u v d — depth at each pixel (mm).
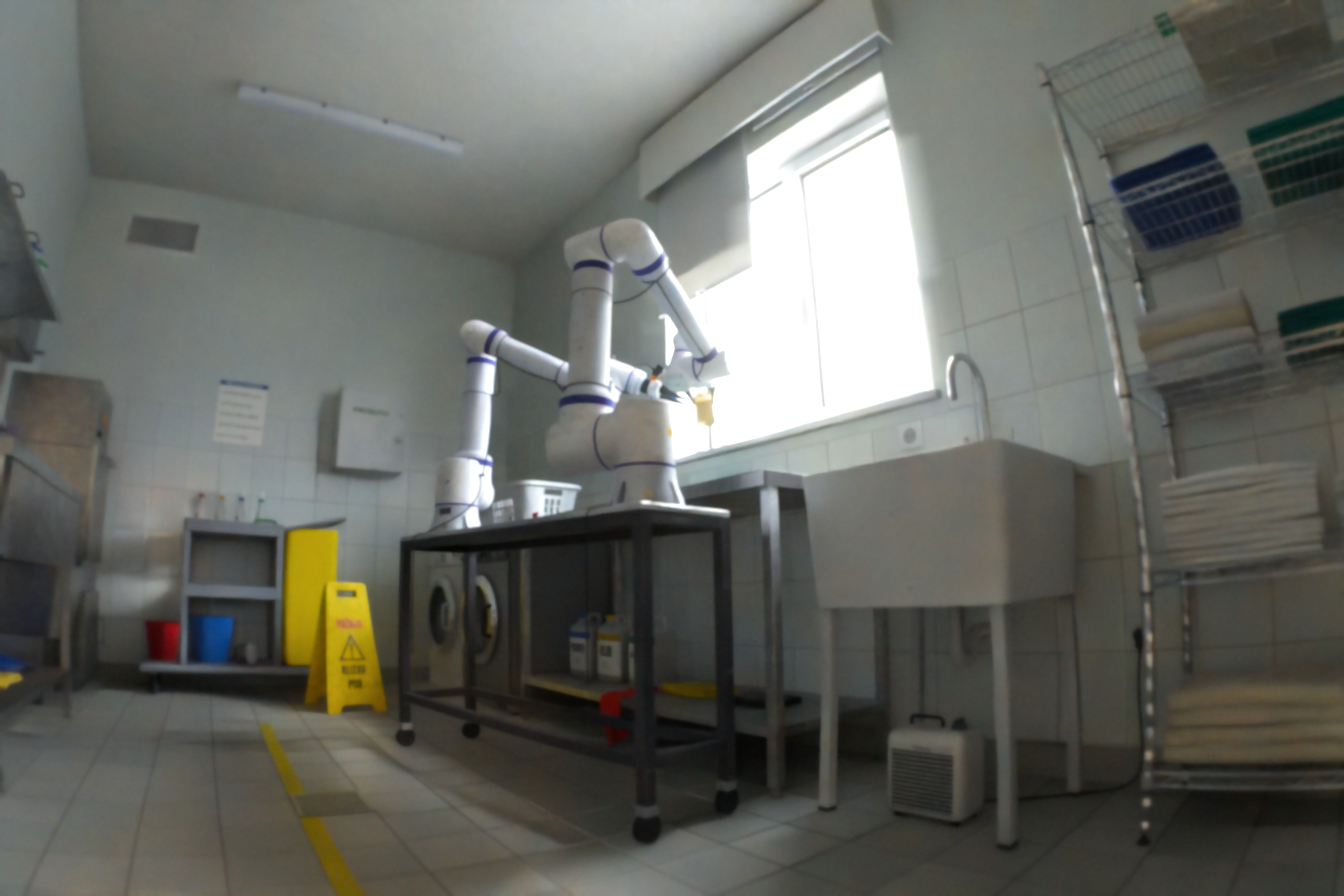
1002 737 1243
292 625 3255
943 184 2110
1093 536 1634
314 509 3848
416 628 4115
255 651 3183
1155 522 1498
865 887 1103
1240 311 1103
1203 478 1141
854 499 1593
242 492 3410
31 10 1465
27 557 1423
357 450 3882
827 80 2542
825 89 2582
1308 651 1131
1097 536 1625
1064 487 1525
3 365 2185
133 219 3314
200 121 2939
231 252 3707
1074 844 1141
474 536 2036
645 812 1396
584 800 1731
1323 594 1121
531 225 4421
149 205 3385
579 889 1147
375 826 1420
